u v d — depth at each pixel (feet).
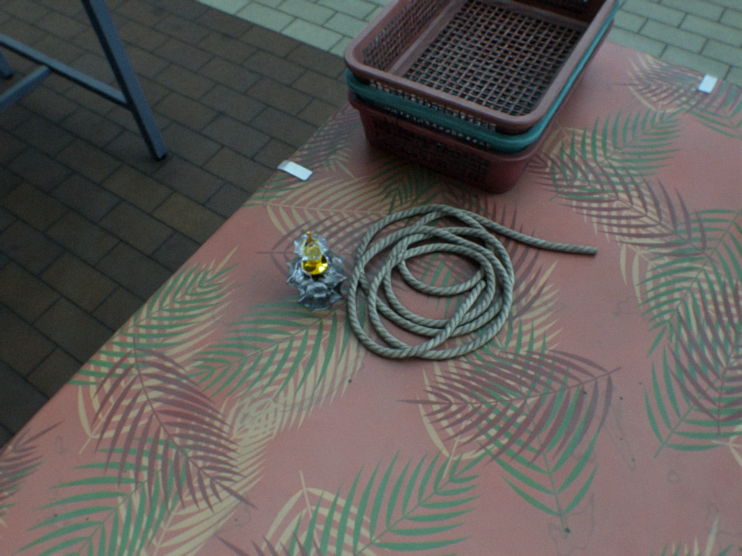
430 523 2.010
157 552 1.990
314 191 2.832
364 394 2.272
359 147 2.978
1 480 2.139
